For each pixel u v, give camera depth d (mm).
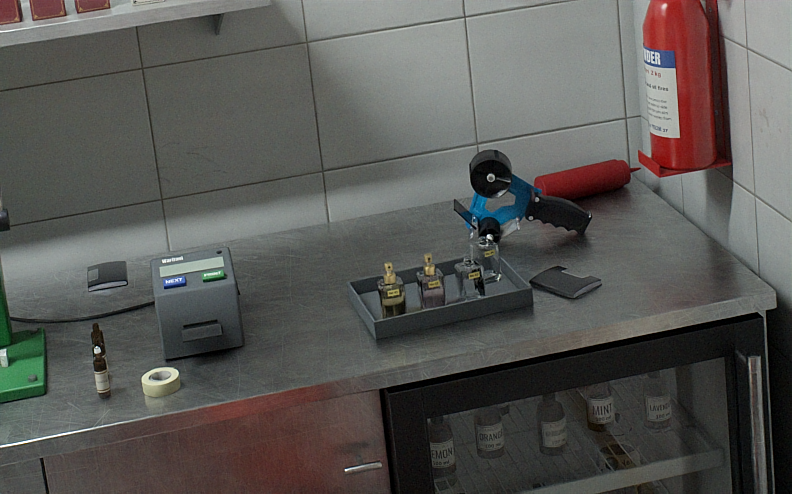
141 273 2636
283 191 2751
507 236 2619
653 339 2266
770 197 2357
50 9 2431
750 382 2251
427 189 2811
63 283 2630
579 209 2578
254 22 2676
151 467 2176
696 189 2654
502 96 2805
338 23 2709
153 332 2391
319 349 2267
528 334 2240
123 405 2160
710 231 2620
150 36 2641
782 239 2337
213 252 2363
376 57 2737
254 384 2179
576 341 2237
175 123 2682
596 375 2256
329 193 2771
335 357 2235
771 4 2250
